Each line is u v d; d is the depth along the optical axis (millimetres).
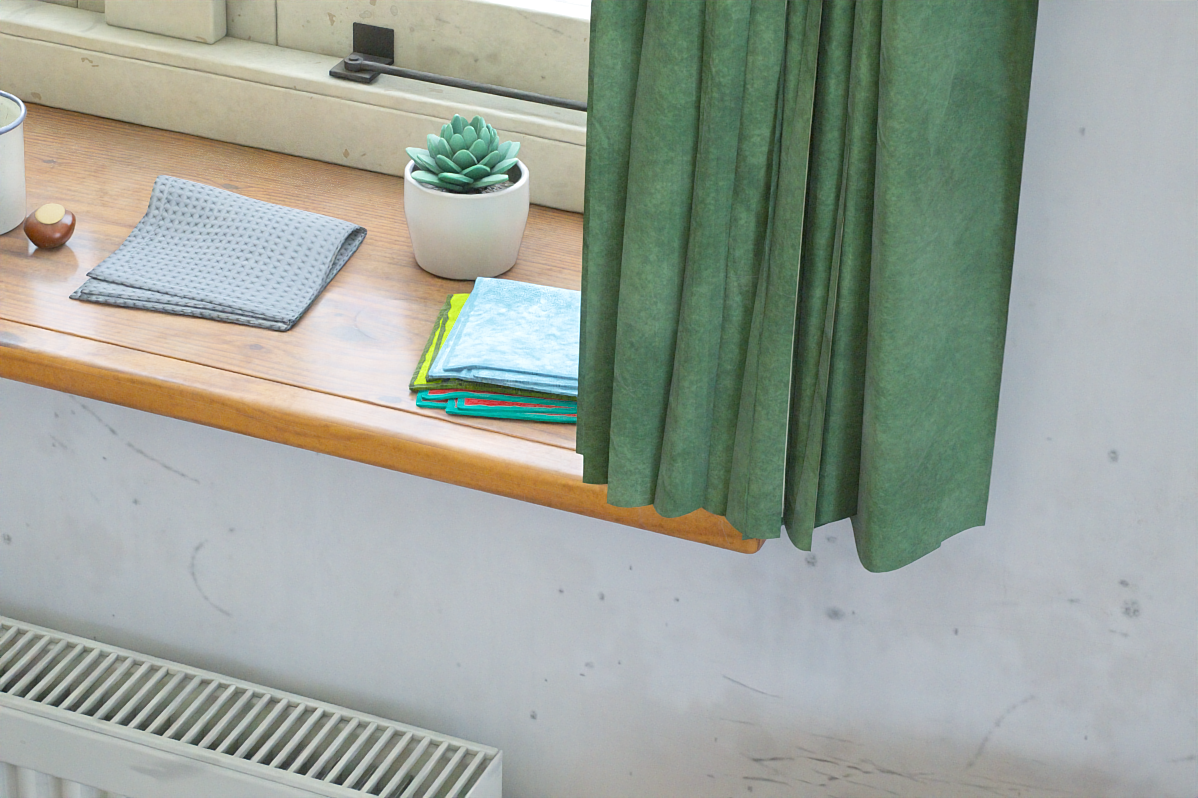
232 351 1793
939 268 1477
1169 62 1458
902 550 1544
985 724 1683
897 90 1411
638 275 1520
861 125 1437
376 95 2005
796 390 1530
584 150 1960
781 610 1701
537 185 1987
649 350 1538
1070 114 1491
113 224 1947
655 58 1466
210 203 1916
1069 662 1641
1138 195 1497
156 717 1870
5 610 1944
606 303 1553
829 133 1449
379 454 1717
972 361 1524
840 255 1479
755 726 1747
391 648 1829
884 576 1663
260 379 1765
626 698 1775
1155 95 1469
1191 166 1479
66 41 2084
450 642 1809
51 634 1881
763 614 1707
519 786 1841
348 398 1748
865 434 1524
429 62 2031
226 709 1844
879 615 1676
